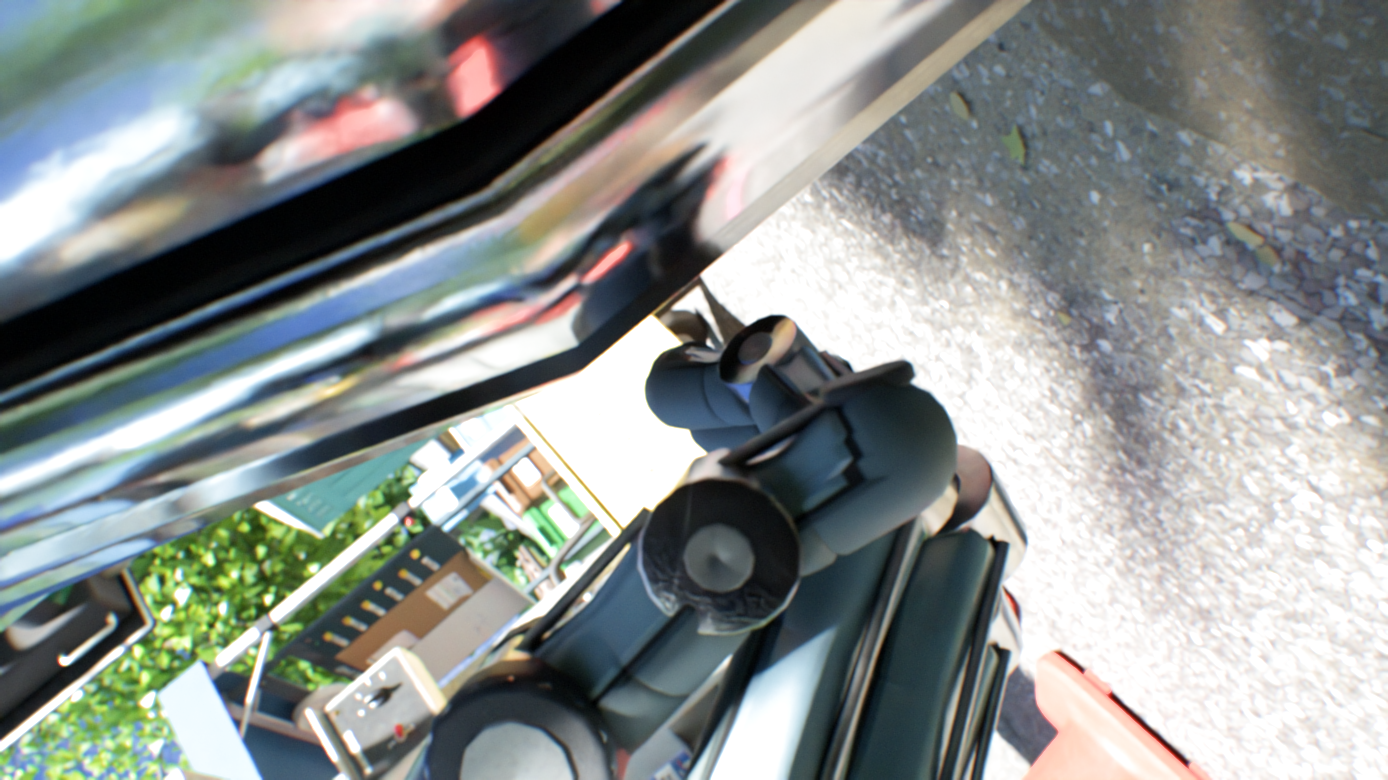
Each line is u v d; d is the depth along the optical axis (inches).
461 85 2.85
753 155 4.49
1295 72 22.16
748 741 4.76
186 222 2.81
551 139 3.75
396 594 165.45
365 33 2.58
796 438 4.64
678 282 5.66
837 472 4.45
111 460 3.88
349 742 76.50
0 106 2.31
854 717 4.87
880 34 4.43
